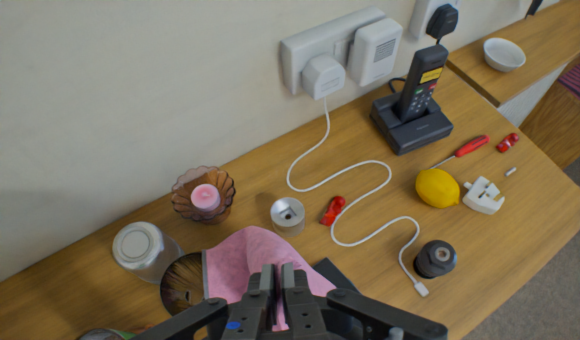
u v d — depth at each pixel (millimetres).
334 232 511
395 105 569
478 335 1196
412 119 577
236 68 428
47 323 450
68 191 430
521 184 535
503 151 560
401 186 544
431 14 505
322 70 432
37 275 488
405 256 488
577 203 511
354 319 438
